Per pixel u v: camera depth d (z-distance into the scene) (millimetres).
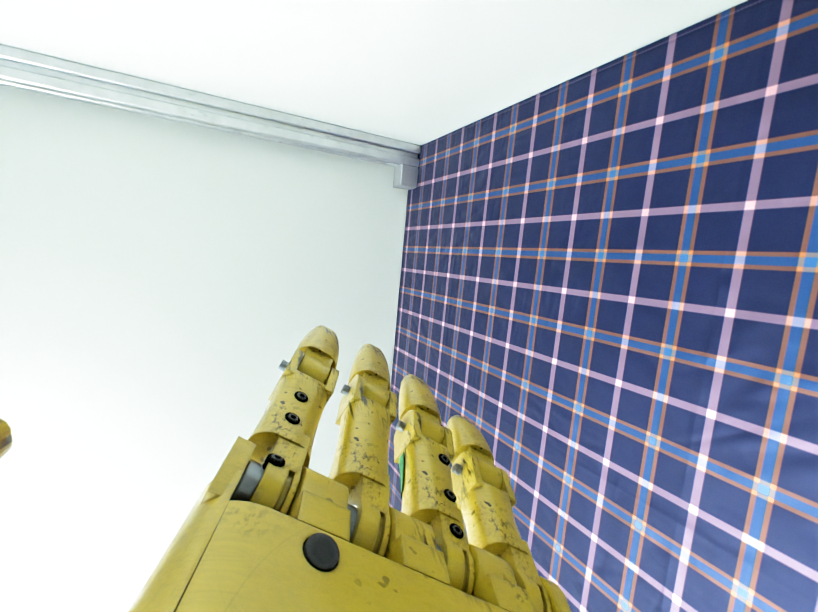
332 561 60
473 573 81
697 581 334
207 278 687
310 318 776
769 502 294
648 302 377
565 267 464
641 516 377
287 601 51
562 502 459
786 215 290
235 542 55
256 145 691
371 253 812
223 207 682
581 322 443
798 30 287
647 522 372
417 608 61
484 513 105
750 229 308
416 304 782
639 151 389
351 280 801
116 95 567
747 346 308
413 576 67
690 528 340
